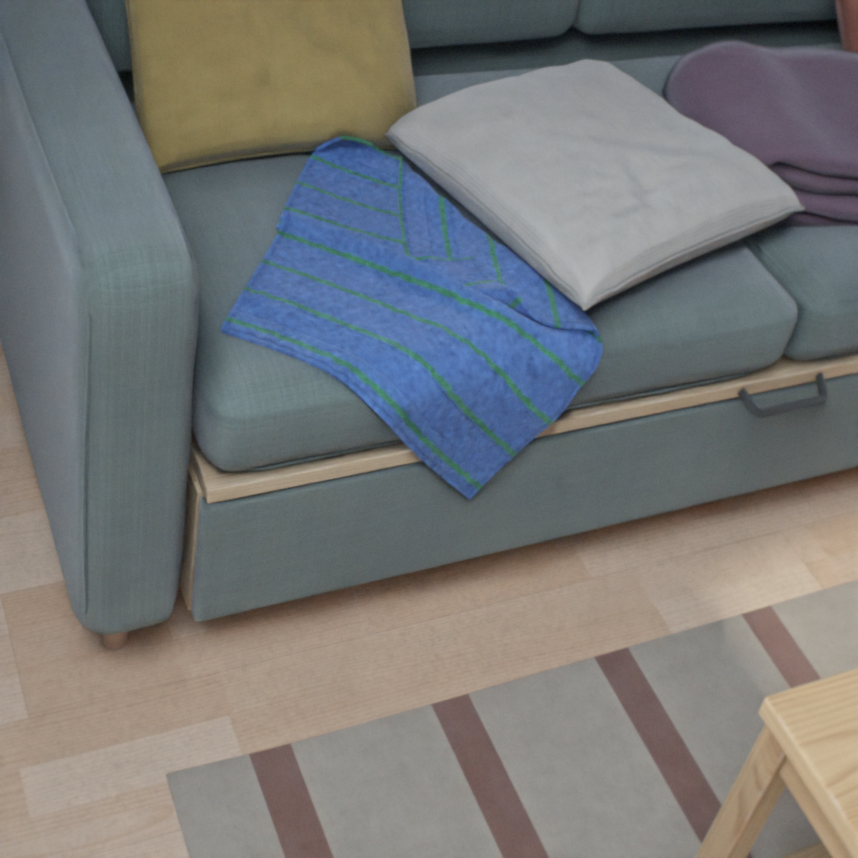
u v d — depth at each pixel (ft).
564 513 5.930
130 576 5.080
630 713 5.793
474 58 7.272
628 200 5.386
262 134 5.710
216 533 5.131
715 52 6.466
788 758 4.007
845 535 6.805
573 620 6.161
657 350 5.435
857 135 6.117
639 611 6.253
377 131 5.909
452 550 5.781
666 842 5.356
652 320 5.440
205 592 5.325
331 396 4.911
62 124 4.769
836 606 6.414
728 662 6.069
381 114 5.877
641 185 5.489
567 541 6.519
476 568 6.314
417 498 5.466
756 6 7.444
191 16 5.596
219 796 5.243
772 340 5.682
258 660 5.767
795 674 6.073
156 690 5.586
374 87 5.838
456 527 5.689
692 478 6.149
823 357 5.985
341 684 5.733
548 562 6.402
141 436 4.649
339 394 4.922
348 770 5.406
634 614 6.236
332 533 5.397
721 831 4.429
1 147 5.438
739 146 5.969
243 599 5.444
